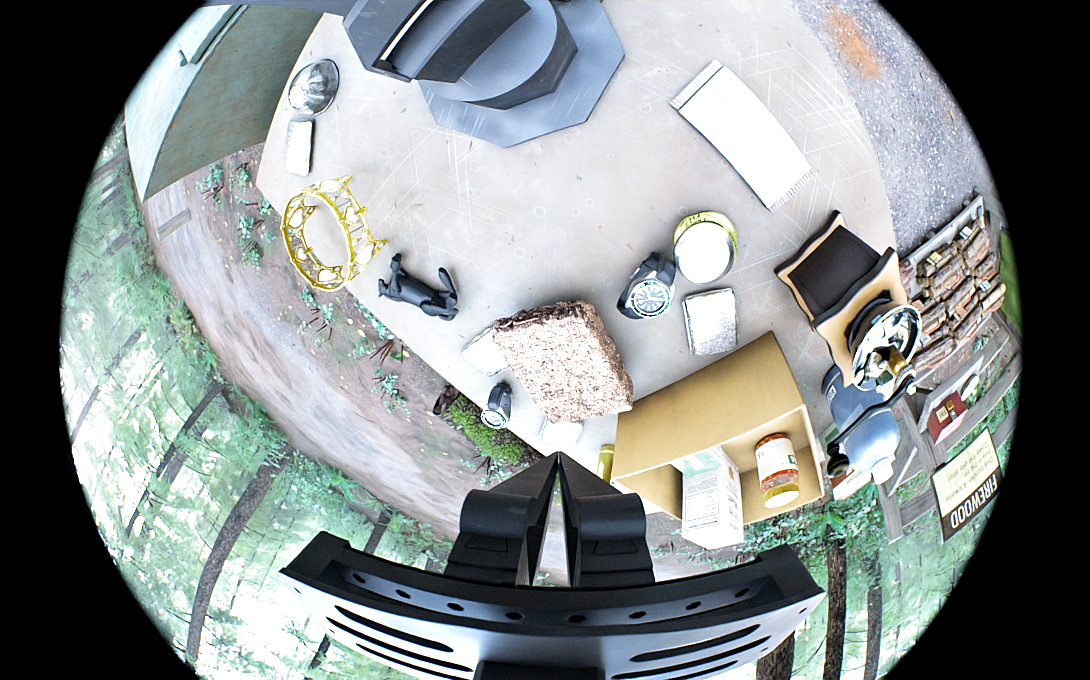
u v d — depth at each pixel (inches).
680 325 14.31
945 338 20.51
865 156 5.77
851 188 7.10
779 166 7.95
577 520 3.20
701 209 10.57
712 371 14.78
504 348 14.05
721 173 9.35
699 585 2.06
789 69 5.21
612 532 2.93
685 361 15.60
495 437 81.28
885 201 6.36
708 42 5.90
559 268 14.00
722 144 8.32
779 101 6.42
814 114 6.00
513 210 12.64
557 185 11.51
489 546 2.85
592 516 3.04
